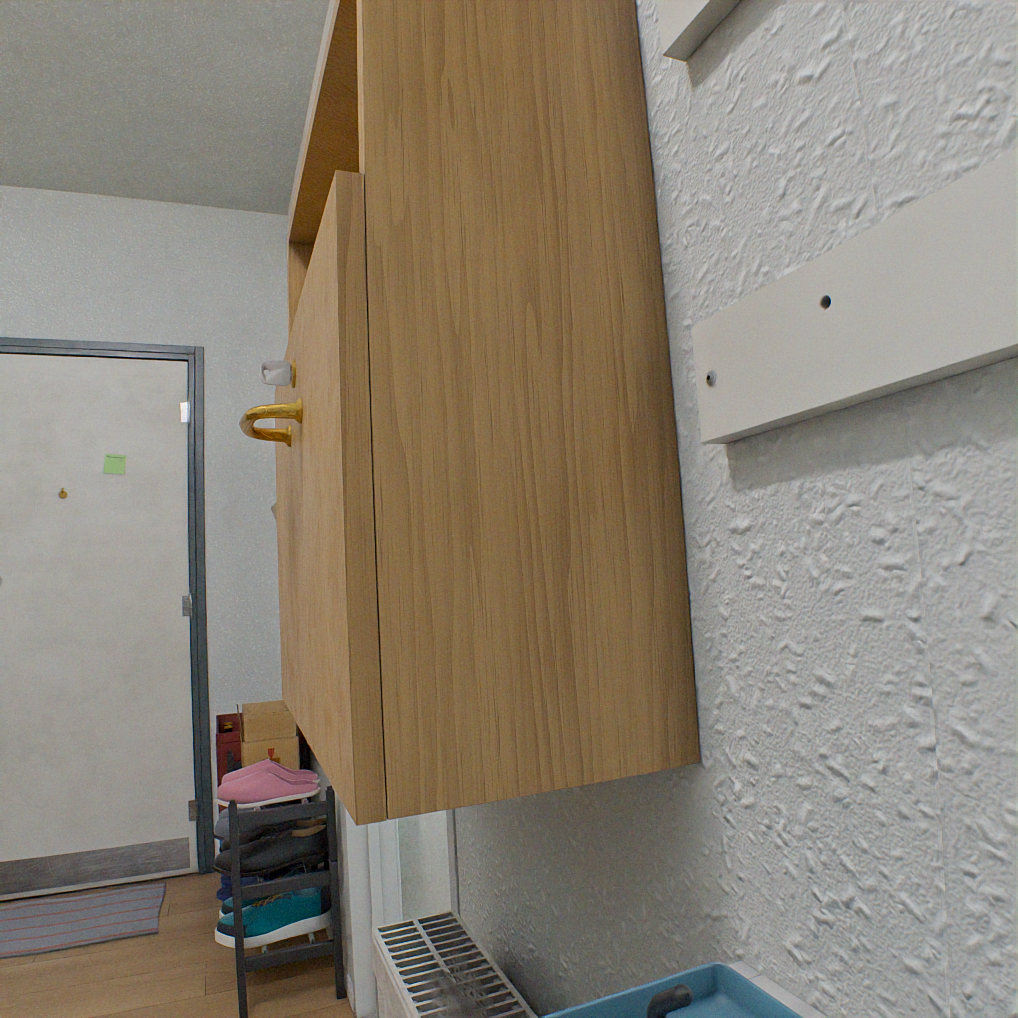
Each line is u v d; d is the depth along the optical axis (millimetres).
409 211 403
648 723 425
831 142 333
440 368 399
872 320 295
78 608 2595
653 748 424
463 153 420
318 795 2289
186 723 2693
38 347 2625
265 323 2977
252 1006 1755
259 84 2223
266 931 1793
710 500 427
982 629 270
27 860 2433
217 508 2825
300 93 2283
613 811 538
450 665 382
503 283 420
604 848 551
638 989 341
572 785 402
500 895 764
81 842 2508
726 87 403
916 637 297
